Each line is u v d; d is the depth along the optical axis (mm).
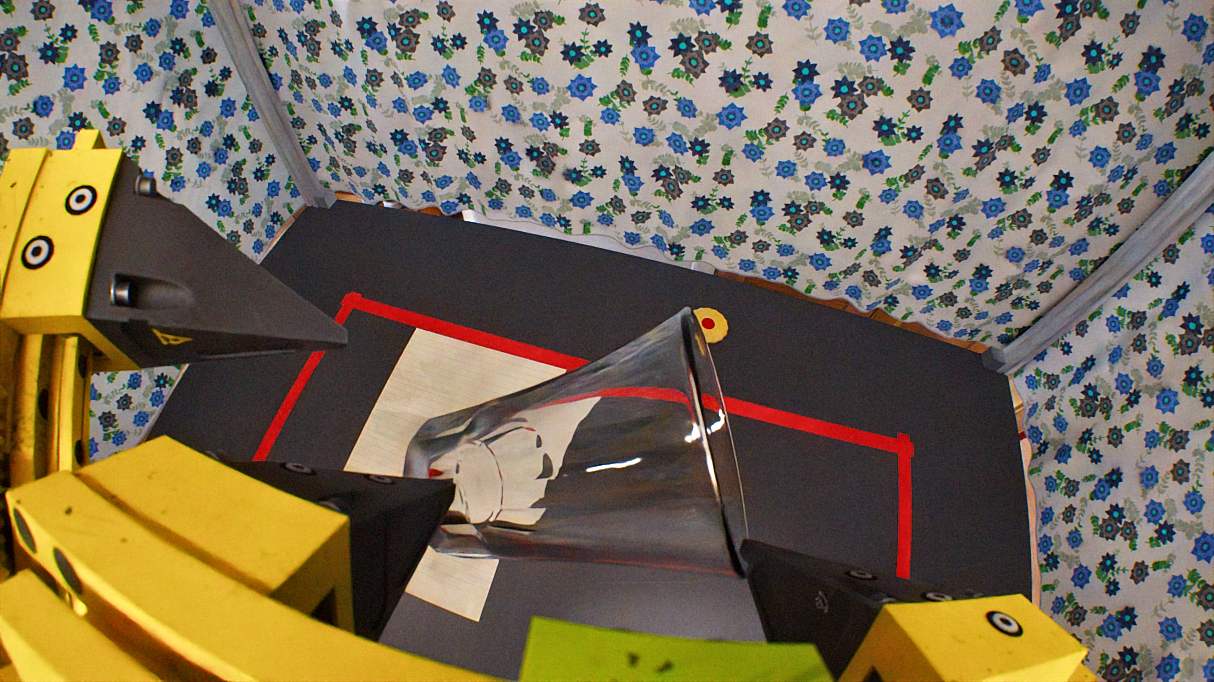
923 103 324
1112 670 207
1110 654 221
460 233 633
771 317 573
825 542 416
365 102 501
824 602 74
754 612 378
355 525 57
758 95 389
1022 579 372
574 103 454
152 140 352
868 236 480
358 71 456
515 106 477
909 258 480
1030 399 496
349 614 56
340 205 669
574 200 579
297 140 570
